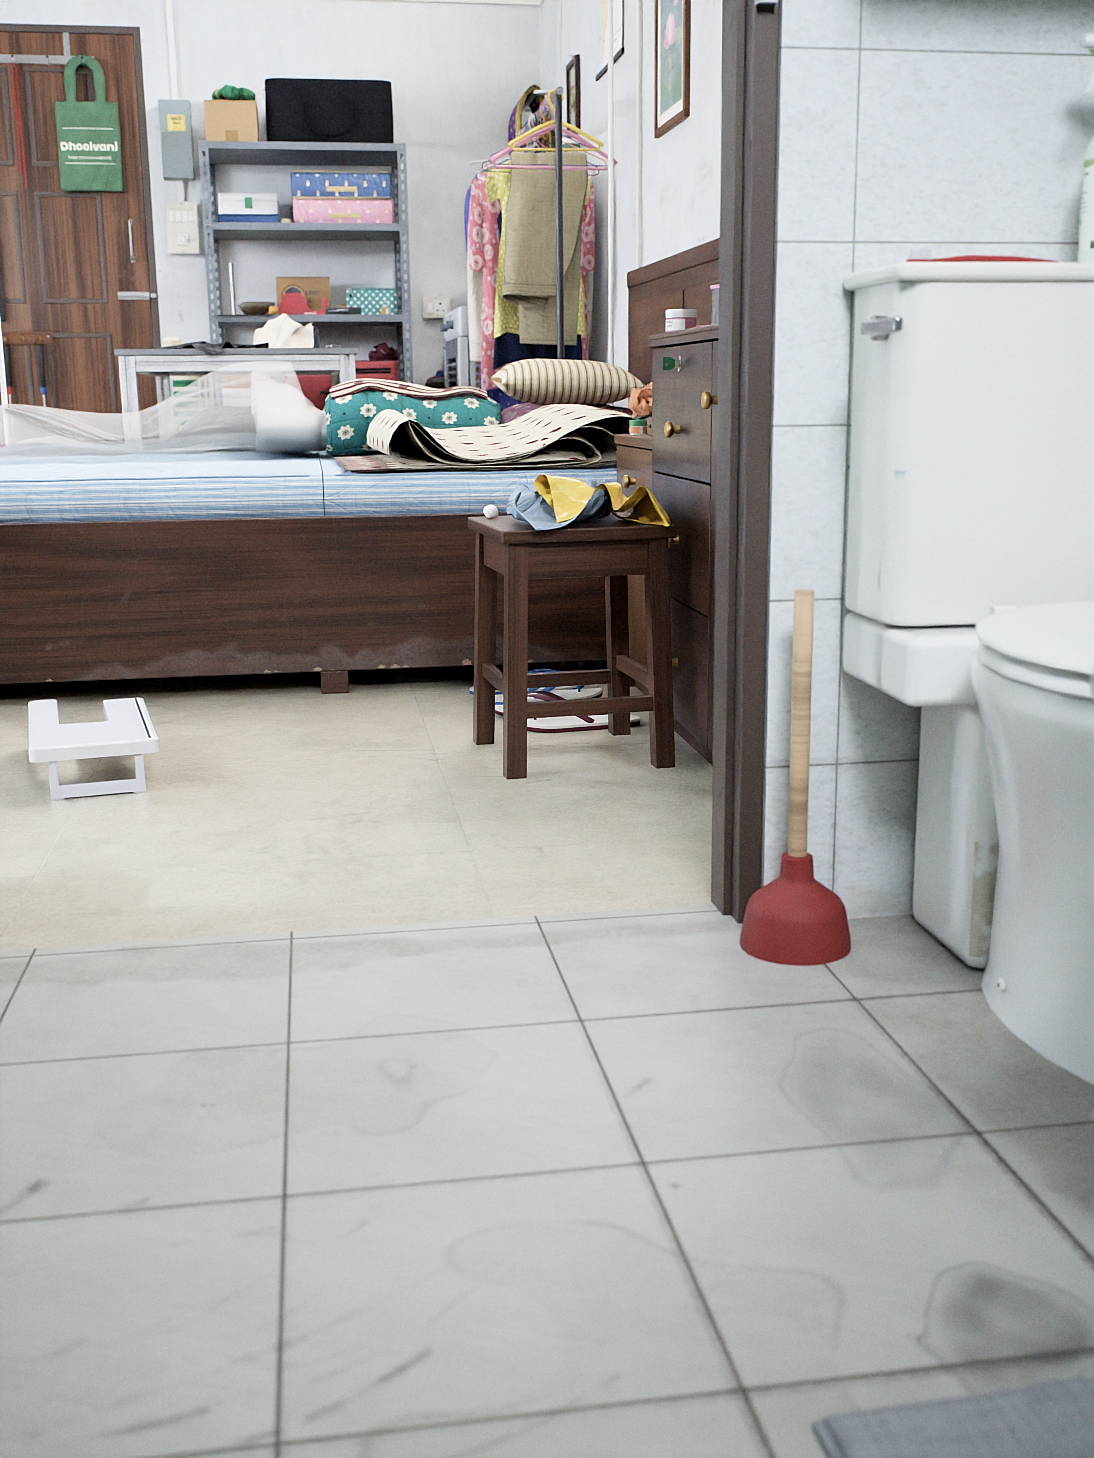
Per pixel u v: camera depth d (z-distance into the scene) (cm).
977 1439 91.7
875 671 165.7
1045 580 161.6
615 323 511.2
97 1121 135.3
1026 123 167.3
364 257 640.0
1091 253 160.9
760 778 180.0
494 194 505.9
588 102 540.3
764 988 163.7
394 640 327.4
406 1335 104.1
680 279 401.1
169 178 615.5
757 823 181.2
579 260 507.8
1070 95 167.4
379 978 167.7
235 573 318.8
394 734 288.2
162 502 316.3
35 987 166.2
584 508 248.1
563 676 280.9
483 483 327.2
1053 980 145.2
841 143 164.5
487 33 628.5
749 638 176.0
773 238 166.4
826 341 169.0
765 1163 126.7
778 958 170.6
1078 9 165.5
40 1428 95.2
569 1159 127.8
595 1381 99.1
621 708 257.5
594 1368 100.4
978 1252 113.4
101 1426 95.3
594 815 231.8
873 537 163.1
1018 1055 146.7
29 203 614.6
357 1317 106.2
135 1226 118.2
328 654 325.7
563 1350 102.3
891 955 172.9
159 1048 150.3
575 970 169.4
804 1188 122.7
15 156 610.0
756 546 173.7
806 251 166.4
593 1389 98.3
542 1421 95.3
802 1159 127.3
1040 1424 92.9
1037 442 158.1
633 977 167.2
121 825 229.2
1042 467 158.7
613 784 249.9
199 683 341.2
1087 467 159.6
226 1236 116.6
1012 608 156.3
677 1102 137.8
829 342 169.1
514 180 494.5
